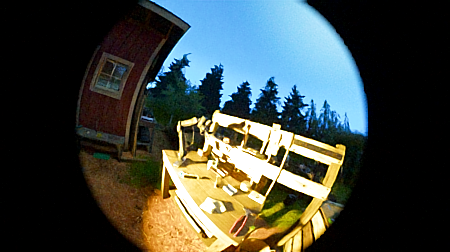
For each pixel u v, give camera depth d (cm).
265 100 1384.7
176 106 919.6
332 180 34.3
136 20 59.5
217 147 131.9
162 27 108.8
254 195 67.1
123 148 132.1
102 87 71.5
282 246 33.7
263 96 1474.6
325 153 46.6
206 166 105.2
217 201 51.6
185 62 1408.1
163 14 69.5
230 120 127.0
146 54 121.1
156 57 172.2
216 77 1690.3
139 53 109.1
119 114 116.5
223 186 75.5
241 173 126.9
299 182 57.1
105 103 84.5
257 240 47.6
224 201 55.6
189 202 50.9
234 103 1712.8
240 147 104.3
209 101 1620.6
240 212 46.6
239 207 51.7
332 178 35.0
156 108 720.1
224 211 45.4
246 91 1681.2
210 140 144.0
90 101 52.6
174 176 68.4
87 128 50.2
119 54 75.2
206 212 41.0
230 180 89.7
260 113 1419.6
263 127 95.6
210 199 52.6
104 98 80.7
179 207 81.5
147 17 61.3
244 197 65.1
